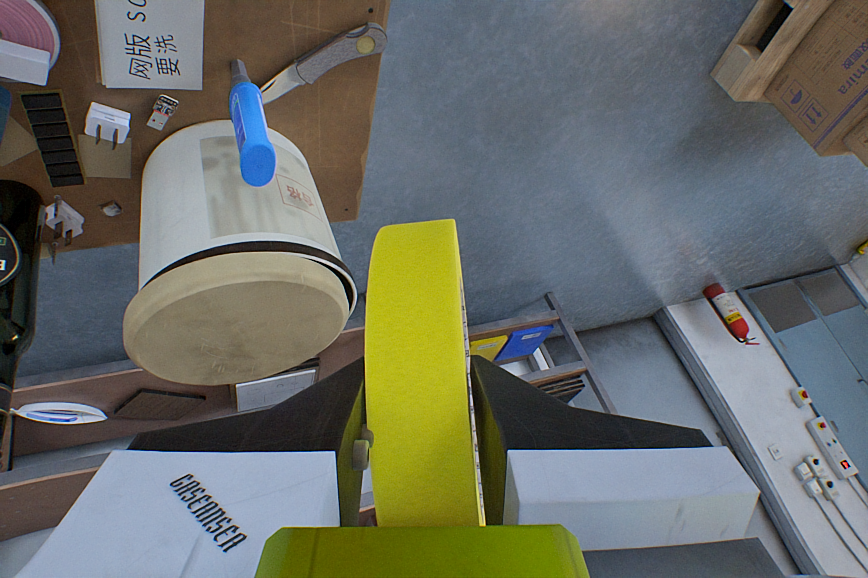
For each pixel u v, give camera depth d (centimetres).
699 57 165.4
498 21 131.1
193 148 40.1
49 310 161.9
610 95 167.1
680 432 9.3
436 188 176.1
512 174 183.7
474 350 262.1
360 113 46.6
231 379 43.2
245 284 33.3
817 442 320.3
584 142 182.4
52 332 171.1
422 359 12.3
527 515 7.6
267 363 43.0
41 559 6.3
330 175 51.5
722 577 7.3
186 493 7.6
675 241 277.0
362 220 177.1
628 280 300.5
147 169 42.1
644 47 154.4
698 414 326.7
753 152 226.8
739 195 257.2
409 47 128.8
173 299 32.3
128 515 7.1
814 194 289.3
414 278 13.5
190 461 8.2
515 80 148.8
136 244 152.5
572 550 5.6
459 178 175.8
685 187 232.5
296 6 37.0
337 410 10.3
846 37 139.4
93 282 159.0
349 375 12.7
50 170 39.8
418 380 12.2
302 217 39.4
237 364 41.5
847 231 368.6
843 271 431.1
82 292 160.9
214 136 40.9
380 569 5.1
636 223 245.5
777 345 359.9
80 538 6.6
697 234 279.0
